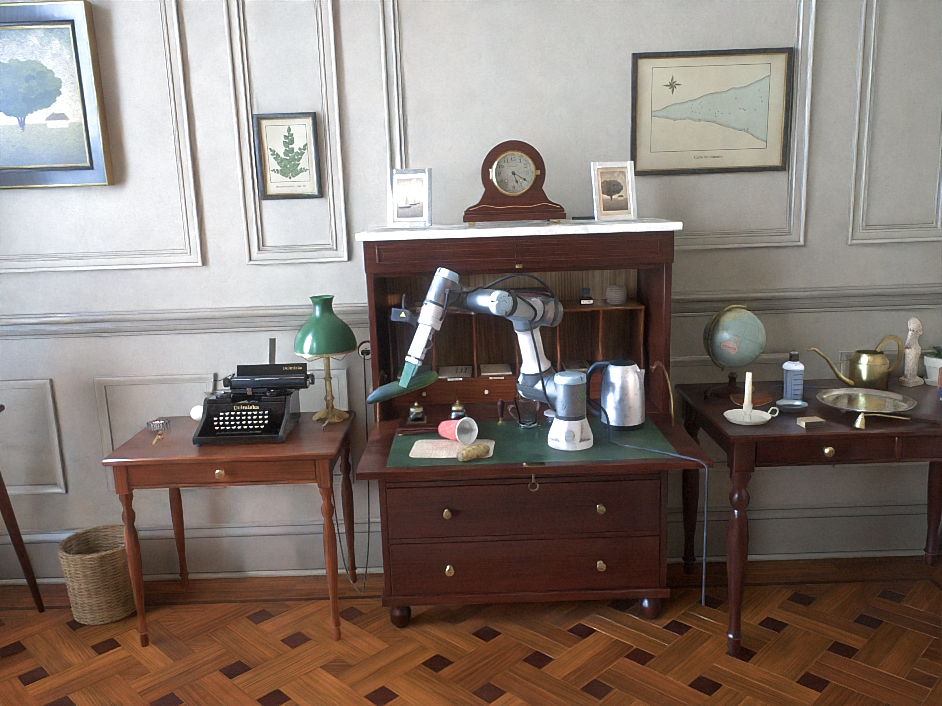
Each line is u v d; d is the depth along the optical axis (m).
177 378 3.053
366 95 2.860
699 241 2.960
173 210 2.940
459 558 2.713
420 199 2.650
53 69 2.820
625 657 2.575
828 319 3.030
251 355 3.051
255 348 3.045
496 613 2.867
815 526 3.178
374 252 2.482
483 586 2.735
